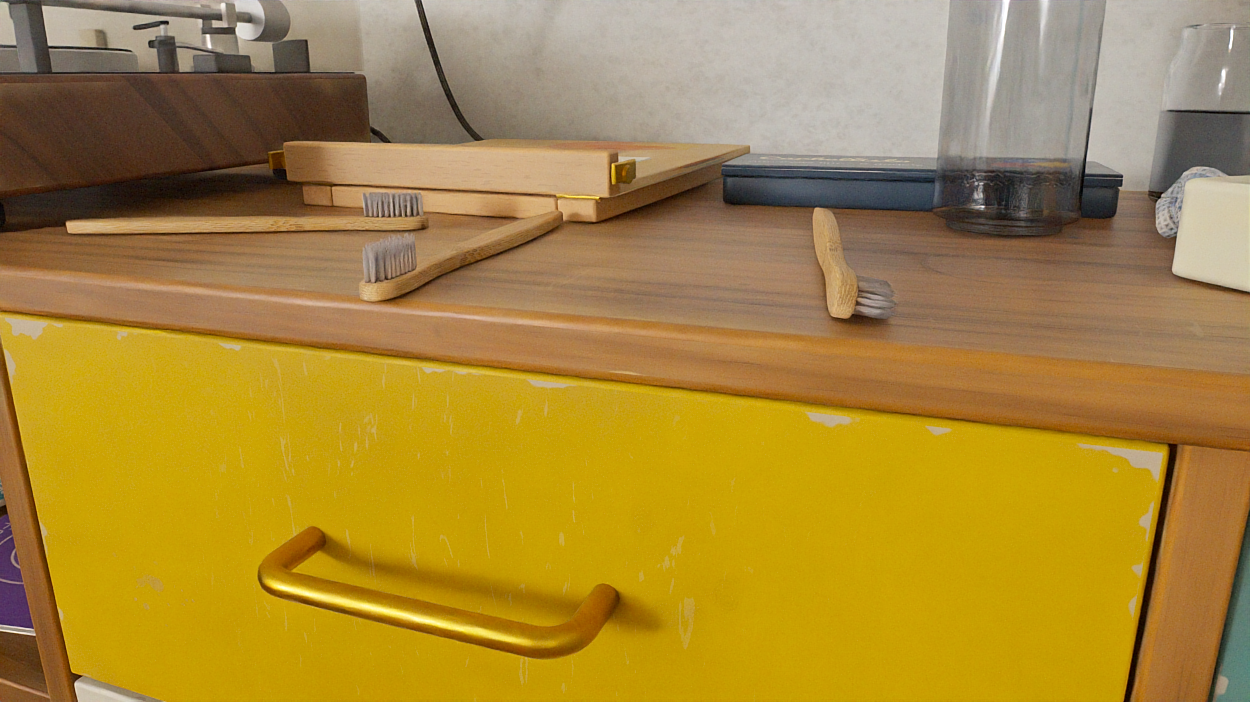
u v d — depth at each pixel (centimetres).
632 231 42.9
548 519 30.8
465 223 45.6
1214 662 24.4
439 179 48.1
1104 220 45.6
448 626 28.8
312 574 35.5
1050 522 24.9
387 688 35.7
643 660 31.0
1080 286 31.2
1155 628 24.7
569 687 32.4
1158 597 24.5
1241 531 23.3
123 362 36.1
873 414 25.9
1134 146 59.1
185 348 34.6
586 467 29.7
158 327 33.9
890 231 42.5
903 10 61.9
